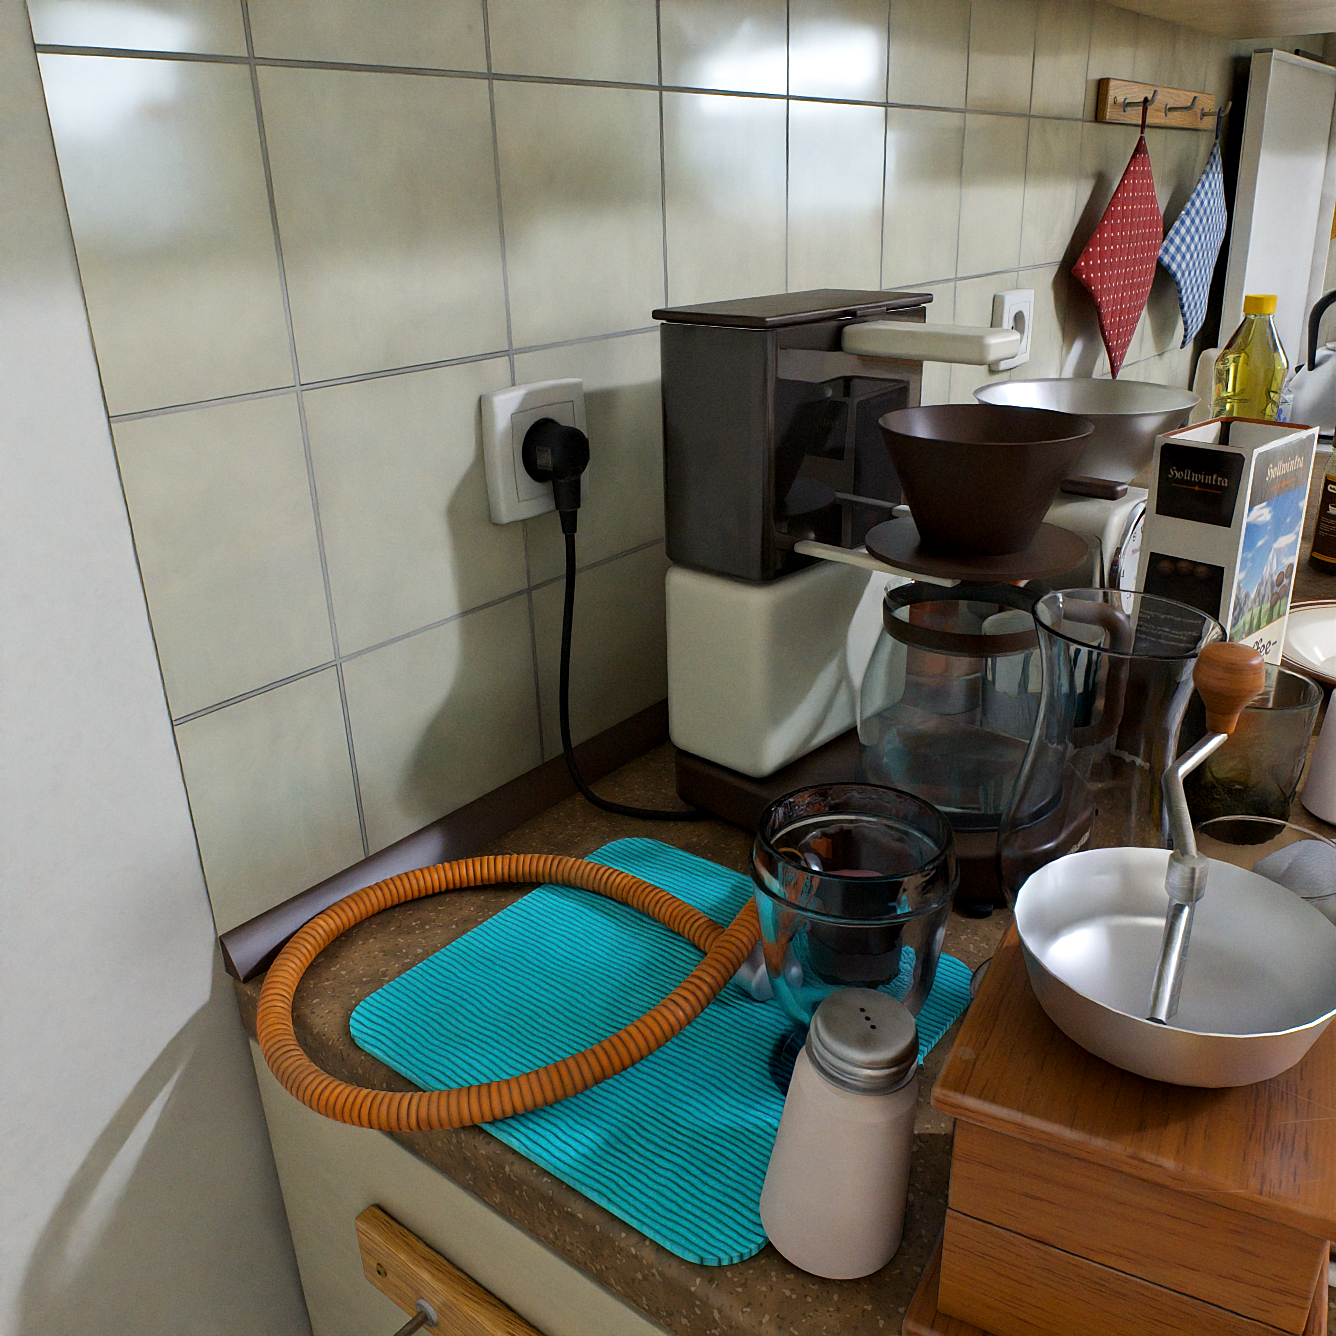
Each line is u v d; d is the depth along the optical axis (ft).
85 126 1.574
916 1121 1.683
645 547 2.738
